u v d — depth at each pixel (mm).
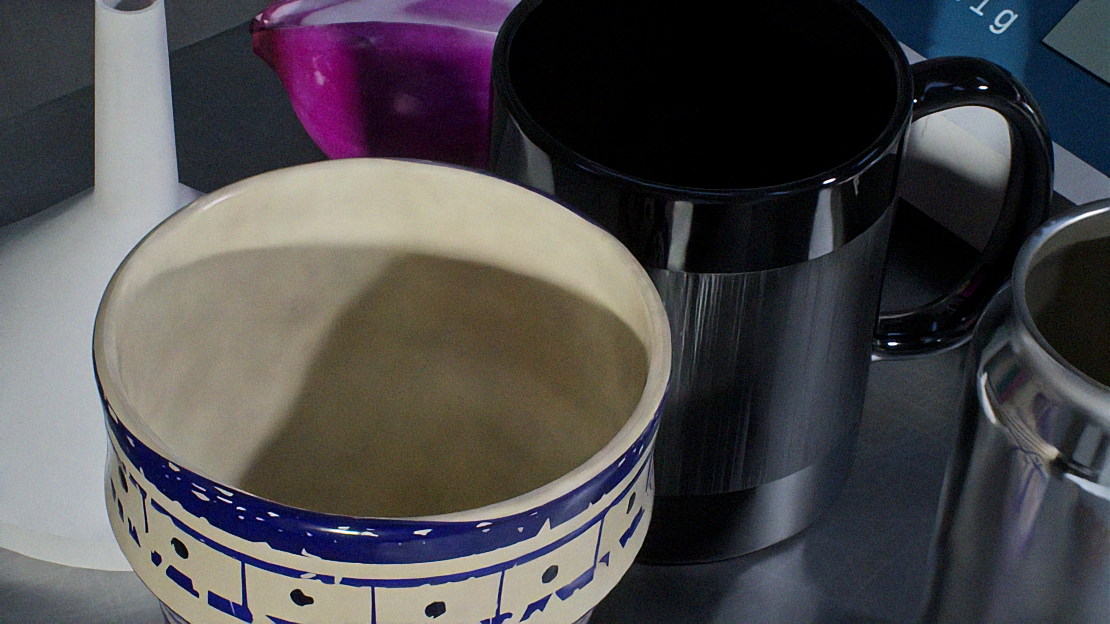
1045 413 508
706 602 627
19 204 710
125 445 463
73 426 622
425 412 535
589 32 633
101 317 478
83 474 621
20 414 625
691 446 611
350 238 519
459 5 700
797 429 617
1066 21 689
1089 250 549
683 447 611
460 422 534
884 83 612
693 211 572
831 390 618
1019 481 514
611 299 501
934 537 555
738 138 657
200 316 510
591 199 578
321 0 705
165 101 612
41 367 625
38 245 636
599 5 630
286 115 741
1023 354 514
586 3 628
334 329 529
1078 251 548
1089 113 676
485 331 527
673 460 613
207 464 521
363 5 703
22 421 625
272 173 508
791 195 574
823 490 639
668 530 626
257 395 527
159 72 606
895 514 649
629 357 497
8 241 650
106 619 614
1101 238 543
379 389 534
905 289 705
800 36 633
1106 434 502
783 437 617
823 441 627
